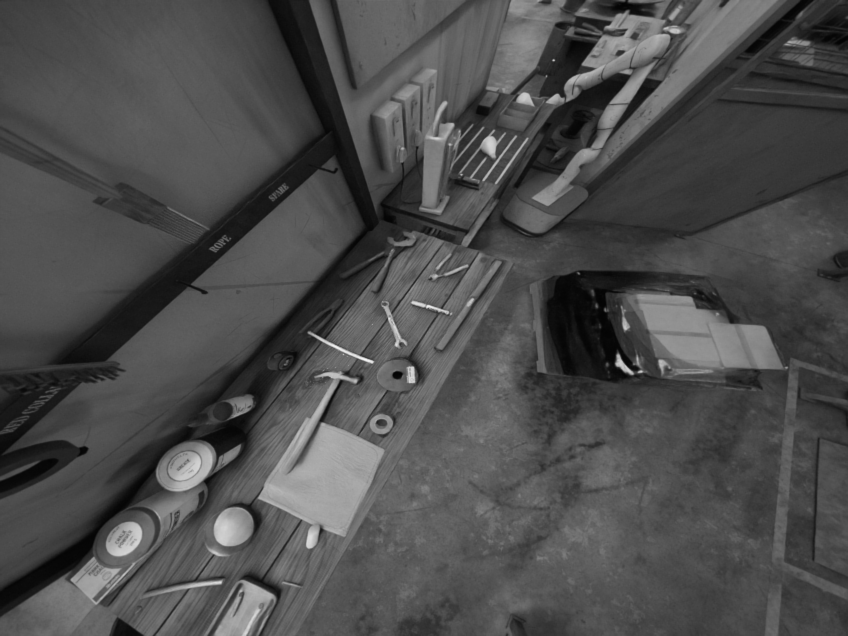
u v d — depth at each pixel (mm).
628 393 1310
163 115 241
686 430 1242
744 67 739
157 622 423
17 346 245
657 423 1255
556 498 1141
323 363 586
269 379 573
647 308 878
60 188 212
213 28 236
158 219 241
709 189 1220
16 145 153
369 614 1002
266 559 453
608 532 1094
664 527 1098
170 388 450
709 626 981
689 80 962
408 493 1153
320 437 526
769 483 1156
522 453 1210
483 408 1288
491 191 759
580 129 1684
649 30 1150
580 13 1394
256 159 345
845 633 971
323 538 464
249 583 428
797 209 1763
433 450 1218
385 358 589
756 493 1142
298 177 398
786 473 1170
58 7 168
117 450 427
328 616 1001
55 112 189
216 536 464
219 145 296
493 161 807
